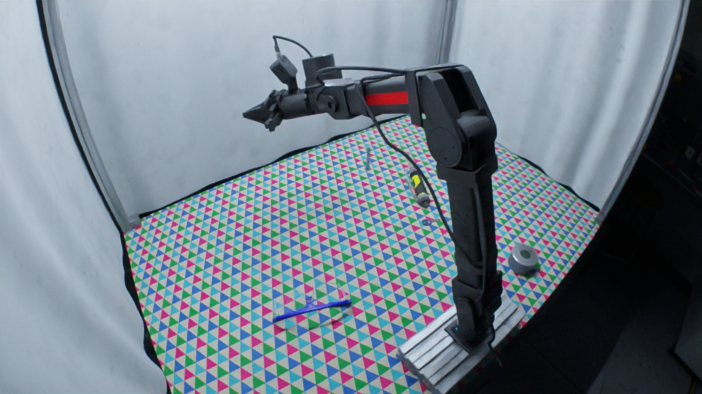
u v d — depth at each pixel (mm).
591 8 687
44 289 245
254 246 784
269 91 897
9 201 210
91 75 566
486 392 1282
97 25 509
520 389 1275
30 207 284
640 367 1235
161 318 615
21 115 284
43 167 342
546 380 1292
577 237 827
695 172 1109
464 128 398
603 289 1670
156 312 624
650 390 1110
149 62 643
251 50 789
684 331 1193
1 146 227
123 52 586
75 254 391
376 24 972
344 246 797
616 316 1515
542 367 1348
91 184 644
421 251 791
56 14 403
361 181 977
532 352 1416
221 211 866
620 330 1440
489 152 434
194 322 620
